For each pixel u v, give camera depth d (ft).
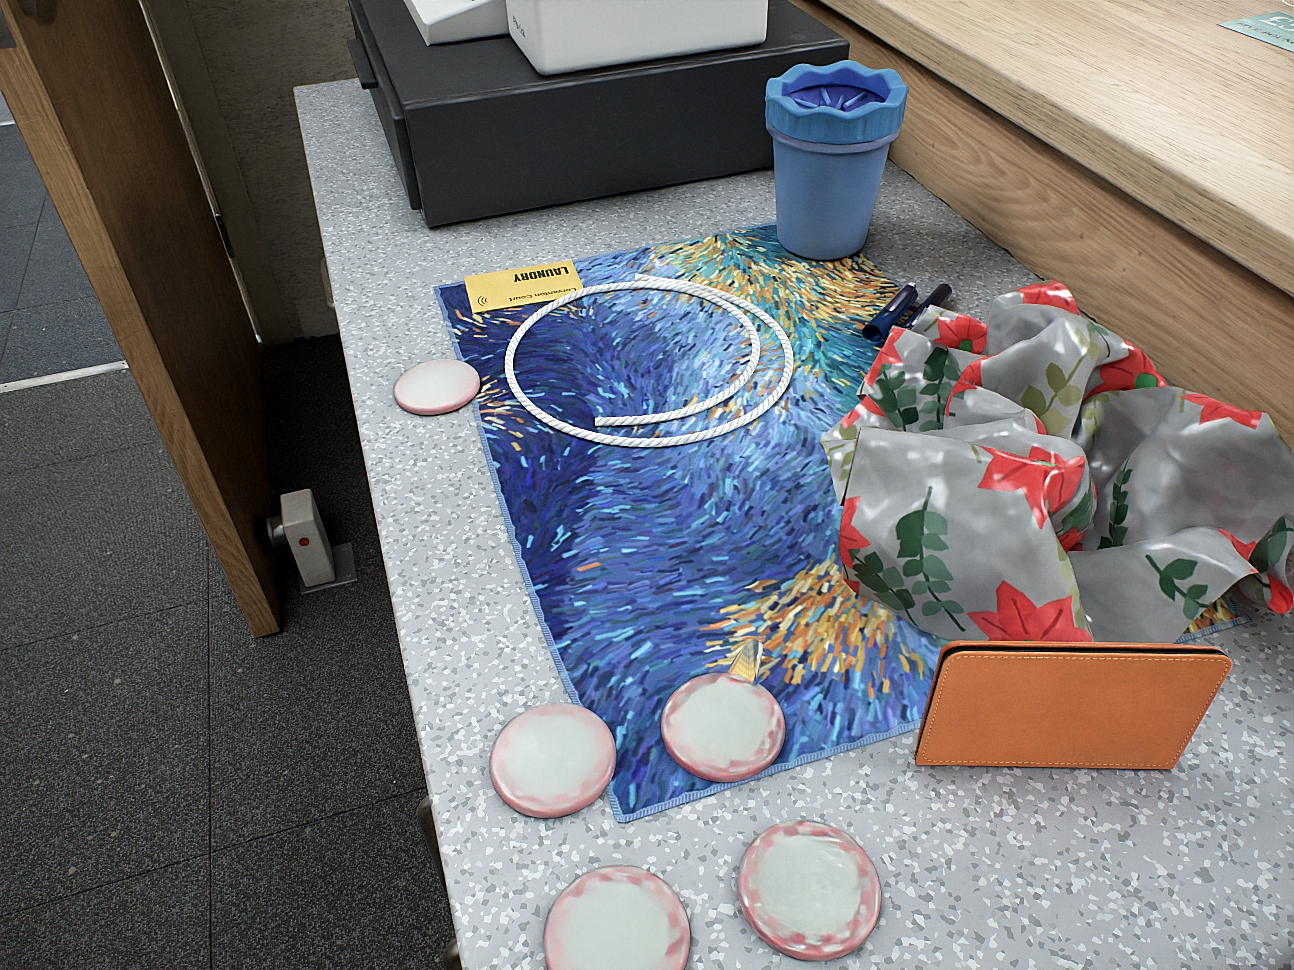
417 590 1.707
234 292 6.923
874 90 2.379
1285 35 2.435
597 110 2.617
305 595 5.659
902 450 1.510
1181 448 1.591
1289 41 2.403
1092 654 1.246
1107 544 1.711
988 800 1.384
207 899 4.334
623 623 1.636
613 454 1.961
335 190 2.891
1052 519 1.536
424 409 2.064
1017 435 1.537
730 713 1.474
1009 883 1.294
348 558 5.853
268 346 7.582
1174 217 1.927
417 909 4.278
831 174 2.311
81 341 7.707
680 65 2.622
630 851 1.341
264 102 6.515
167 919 4.272
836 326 2.282
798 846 1.320
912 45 2.627
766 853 1.315
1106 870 1.304
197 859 4.475
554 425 2.016
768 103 2.315
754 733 1.448
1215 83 2.218
